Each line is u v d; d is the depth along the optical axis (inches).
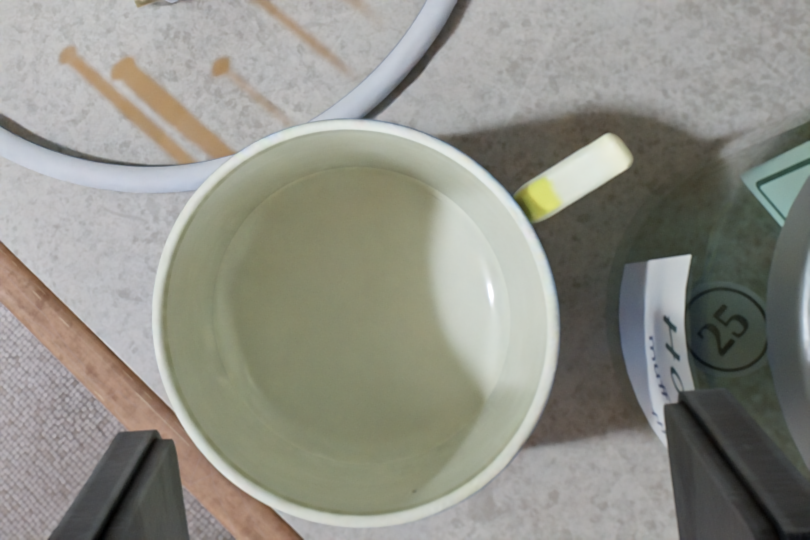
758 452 4.46
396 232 12.14
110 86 13.29
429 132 12.45
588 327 11.78
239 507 12.18
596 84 12.18
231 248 12.35
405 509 8.86
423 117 12.49
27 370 48.98
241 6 13.13
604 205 11.95
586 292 11.84
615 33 12.23
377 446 11.79
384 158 11.11
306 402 12.03
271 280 12.32
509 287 11.34
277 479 9.70
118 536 4.68
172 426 12.48
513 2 12.51
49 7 13.62
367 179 12.27
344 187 12.33
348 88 12.72
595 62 12.22
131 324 12.76
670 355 8.81
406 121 12.52
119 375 12.69
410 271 12.04
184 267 10.22
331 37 12.86
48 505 47.80
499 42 12.47
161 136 13.04
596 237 11.92
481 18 12.55
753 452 4.46
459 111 12.43
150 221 12.92
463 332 11.83
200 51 13.14
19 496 48.12
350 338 12.05
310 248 12.30
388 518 8.80
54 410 48.45
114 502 4.94
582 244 11.93
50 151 13.01
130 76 13.24
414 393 11.82
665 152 11.92
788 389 6.76
